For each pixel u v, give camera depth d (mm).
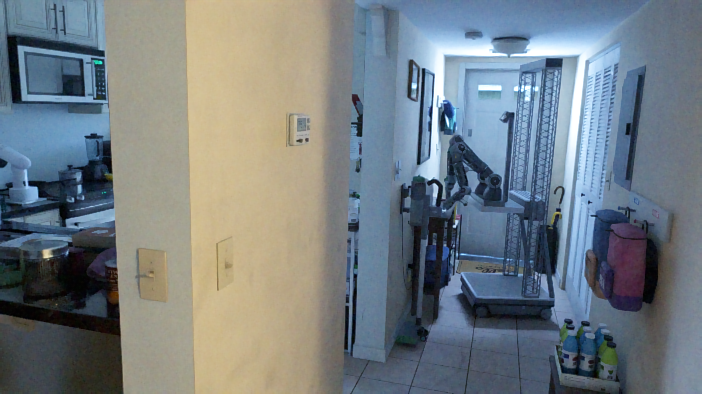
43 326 1735
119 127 1069
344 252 2171
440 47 4437
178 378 1130
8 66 3263
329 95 1827
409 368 3145
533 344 3527
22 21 3338
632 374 2216
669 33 2087
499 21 3089
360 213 3104
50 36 3544
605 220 2248
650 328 2023
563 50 4377
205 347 1150
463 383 2991
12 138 3687
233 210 1223
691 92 1787
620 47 3132
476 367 3184
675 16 2028
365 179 3061
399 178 3247
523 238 4367
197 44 1029
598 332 2505
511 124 3945
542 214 3853
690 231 1693
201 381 1145
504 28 3338
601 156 3443
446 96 5289
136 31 1021
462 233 5594
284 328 1591
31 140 3837
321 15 1688
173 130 1033
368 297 3177
